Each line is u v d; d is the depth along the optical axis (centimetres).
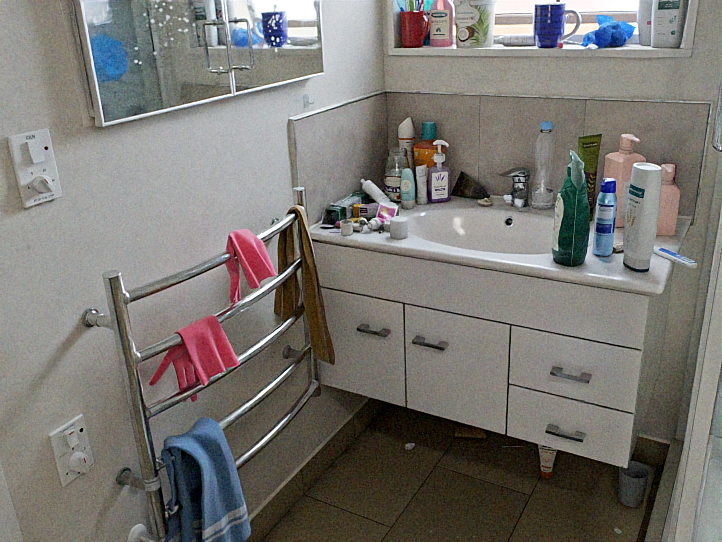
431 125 203.5
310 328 176.7
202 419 146.7
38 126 114.9
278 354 186.7
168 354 137.0
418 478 212.8
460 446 226.4
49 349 123.4
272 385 162.6
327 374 202.9
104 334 133.8
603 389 160.2
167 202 142.8
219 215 157.3
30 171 113.9
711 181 177.7
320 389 189.0
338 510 201.4
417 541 188.8
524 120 195.5
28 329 119.1
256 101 162.4
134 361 127.9
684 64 171.6
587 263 157.3
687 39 168.3
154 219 140.4
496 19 222.6
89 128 123.6
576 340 159.3
